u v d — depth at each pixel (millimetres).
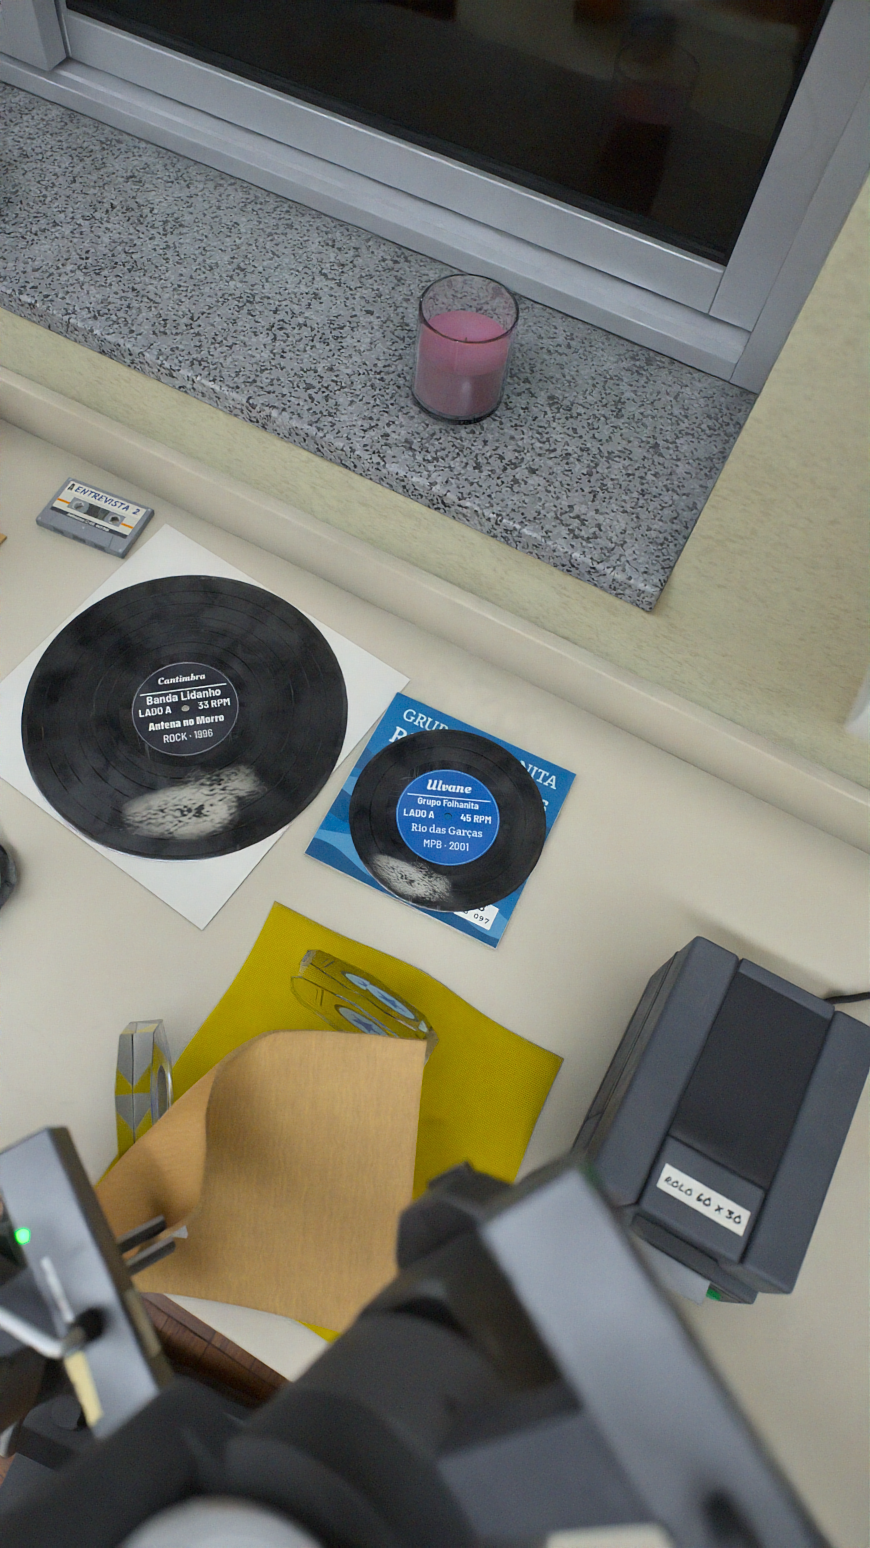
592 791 945
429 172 947
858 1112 825
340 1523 264
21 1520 261
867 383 604
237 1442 290
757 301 880
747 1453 234
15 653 992
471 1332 341
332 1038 727
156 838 909
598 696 951
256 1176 717
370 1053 728
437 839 913
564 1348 246
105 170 1016
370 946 875
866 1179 802
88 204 993
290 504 1016
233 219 989
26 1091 814
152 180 1011
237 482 1005
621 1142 689
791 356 615
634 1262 247
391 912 889
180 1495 281
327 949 871
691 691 920
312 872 903
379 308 940
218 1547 232
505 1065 833
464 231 950
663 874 911
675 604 842
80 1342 403
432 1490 277
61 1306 424
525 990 862
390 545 984
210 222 986
